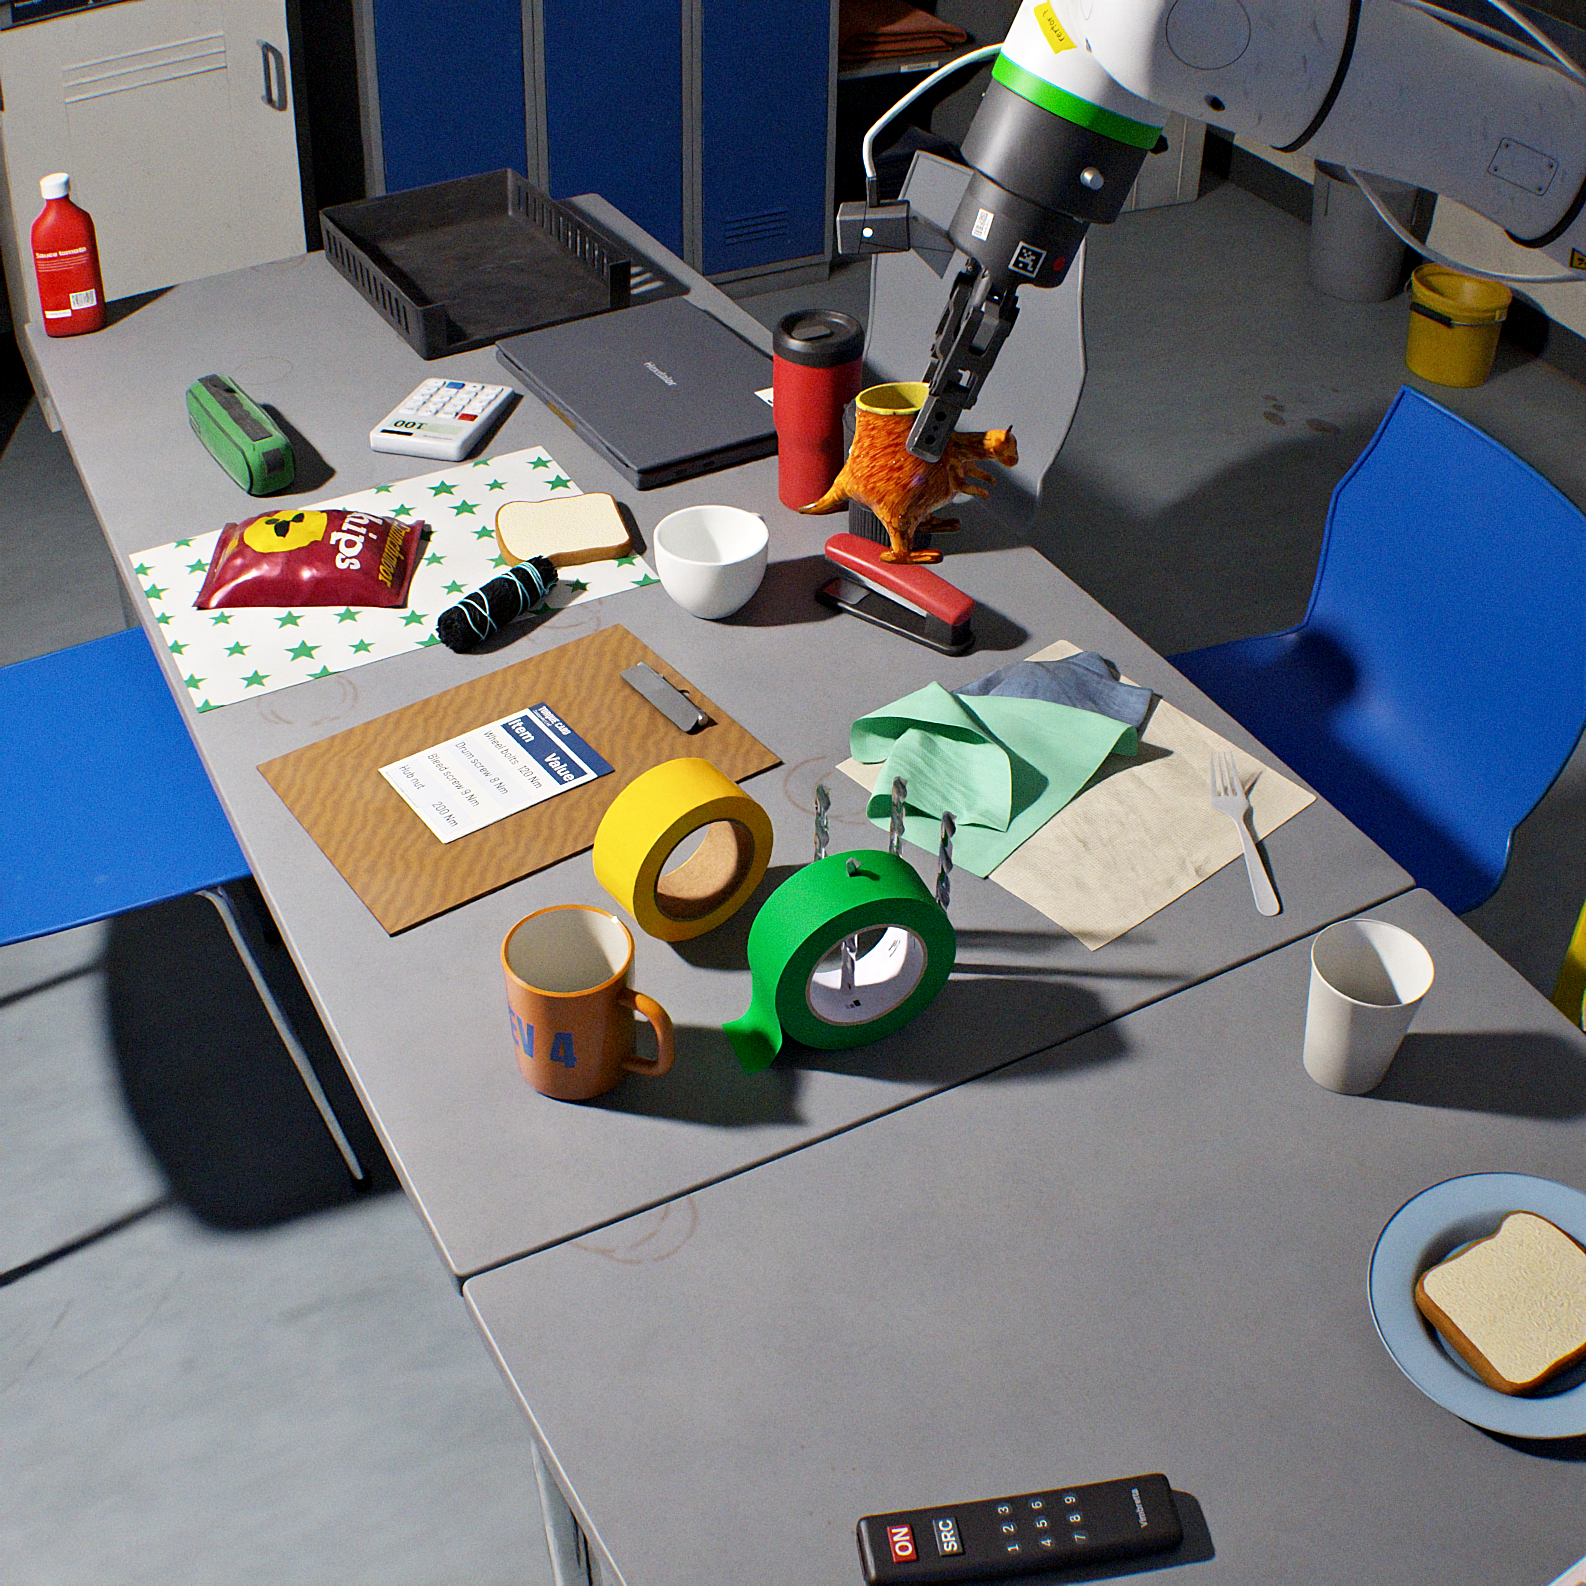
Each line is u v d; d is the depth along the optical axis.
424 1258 2.002
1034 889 1.374
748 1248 1.122
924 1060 1.243
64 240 2.024
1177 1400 1.036
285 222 3.166
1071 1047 1.253
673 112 3.560
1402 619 1.946
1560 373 3.757
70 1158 2.089
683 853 1.401
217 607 1.646
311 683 1.561
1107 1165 1.174
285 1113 2.158
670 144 3.597
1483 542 1.822
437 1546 1.728
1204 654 2.067
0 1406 1.817
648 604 1.656
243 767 1.473
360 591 1.644
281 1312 1.938
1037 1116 1.206
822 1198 1.153
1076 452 3.397
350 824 1.416
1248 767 1.488
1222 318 3.876
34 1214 2.022
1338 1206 1.146
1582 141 0.911
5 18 2.728
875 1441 1.017
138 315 2.140
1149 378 3.641
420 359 2.031
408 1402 1.857
